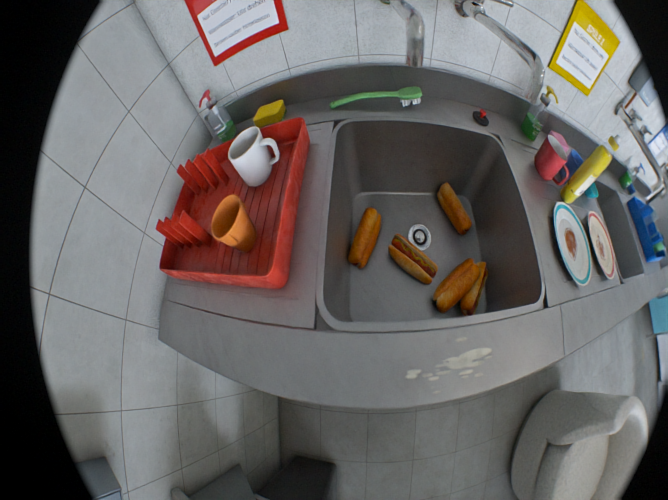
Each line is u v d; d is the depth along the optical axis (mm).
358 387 254
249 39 290
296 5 250
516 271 352
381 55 372
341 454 898
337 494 794
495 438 786
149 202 293
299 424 974
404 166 533
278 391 257
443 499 699
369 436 928
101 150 122
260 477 637
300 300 304
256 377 265
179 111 342
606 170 338
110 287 173
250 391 756
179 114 346
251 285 302
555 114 328
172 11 139
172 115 319
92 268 127
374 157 515
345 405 246
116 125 146
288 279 317
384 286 538
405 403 239
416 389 244
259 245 334
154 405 242
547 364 211
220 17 213
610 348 660
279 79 416
